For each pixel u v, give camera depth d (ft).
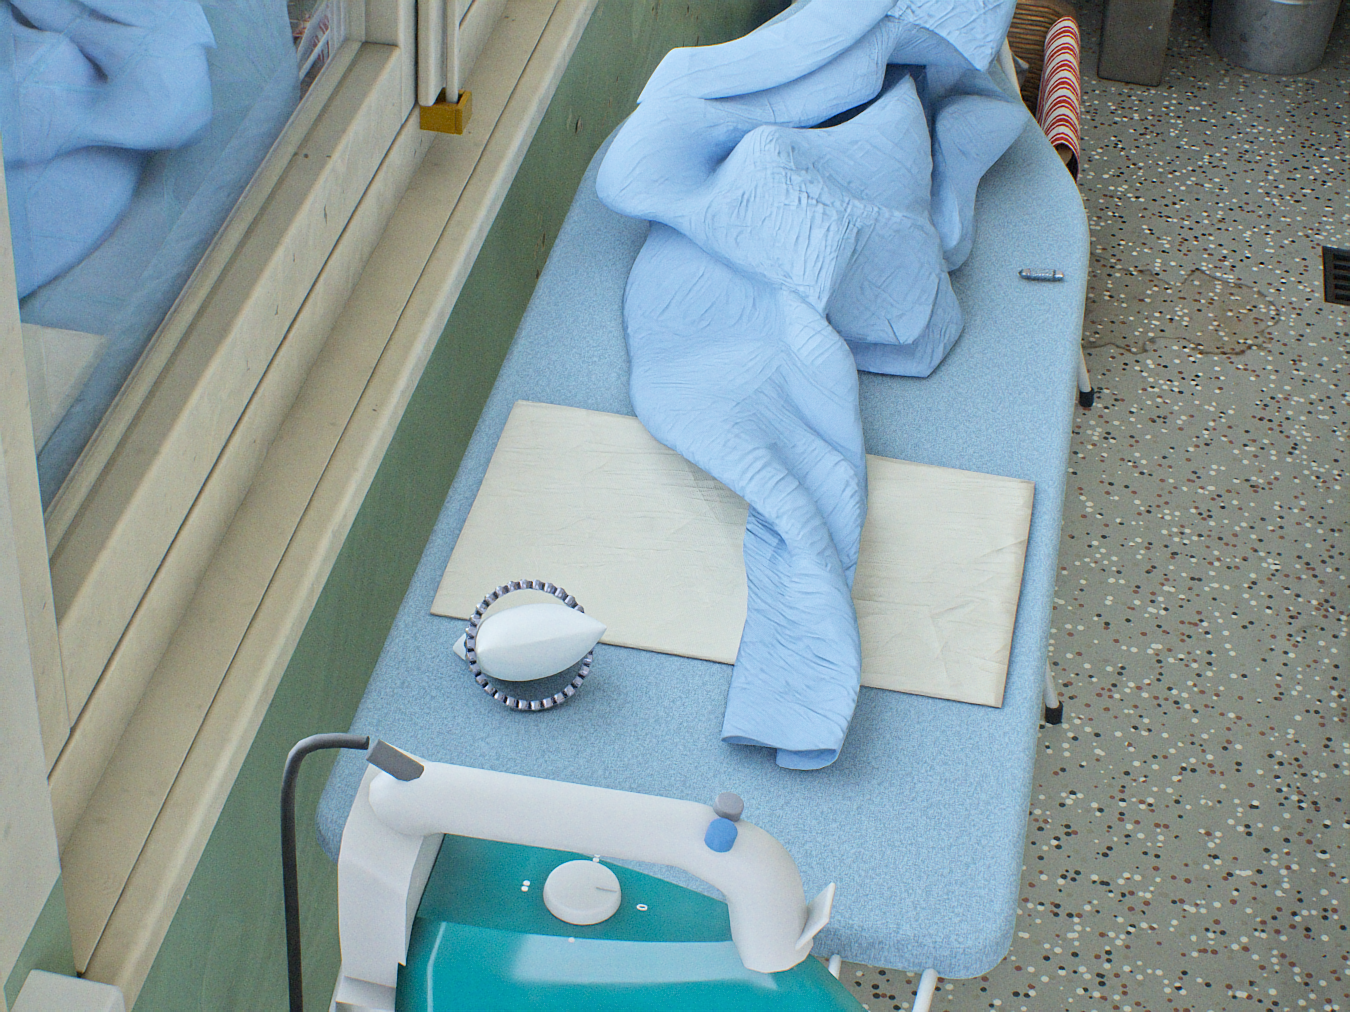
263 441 4.965
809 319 5.356
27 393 3.673
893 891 4.394
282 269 4.912
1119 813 8.671
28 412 3.689
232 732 4.387
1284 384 10.749
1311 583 9.700
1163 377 10.739
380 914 3.981
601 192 5.838
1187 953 8.171
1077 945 8.183
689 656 4.843
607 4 7.396
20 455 3.685
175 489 4.463
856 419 5.259
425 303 5.443
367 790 4.018
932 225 5.754
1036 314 5.829
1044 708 9.075
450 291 5.521
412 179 5.841
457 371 6.141
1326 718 9.095
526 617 4.620
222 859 4.709
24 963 3.686
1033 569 5.104
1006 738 4.711
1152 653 9.336
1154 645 9.372
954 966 4.325
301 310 5.112
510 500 5.176
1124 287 11.275
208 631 4.588
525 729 4.671
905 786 4.600
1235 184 12.052
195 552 4.631
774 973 4.045
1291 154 12.319
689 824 3.907
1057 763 8.854
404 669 4.782
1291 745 8.975
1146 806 8.703
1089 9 13.421
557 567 5.017
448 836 4.179
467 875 4.112
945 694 4.789
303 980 5.520
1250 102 12.714
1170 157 12.217
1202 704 9.127
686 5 9.046
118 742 4.348
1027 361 5.678
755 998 4.050
